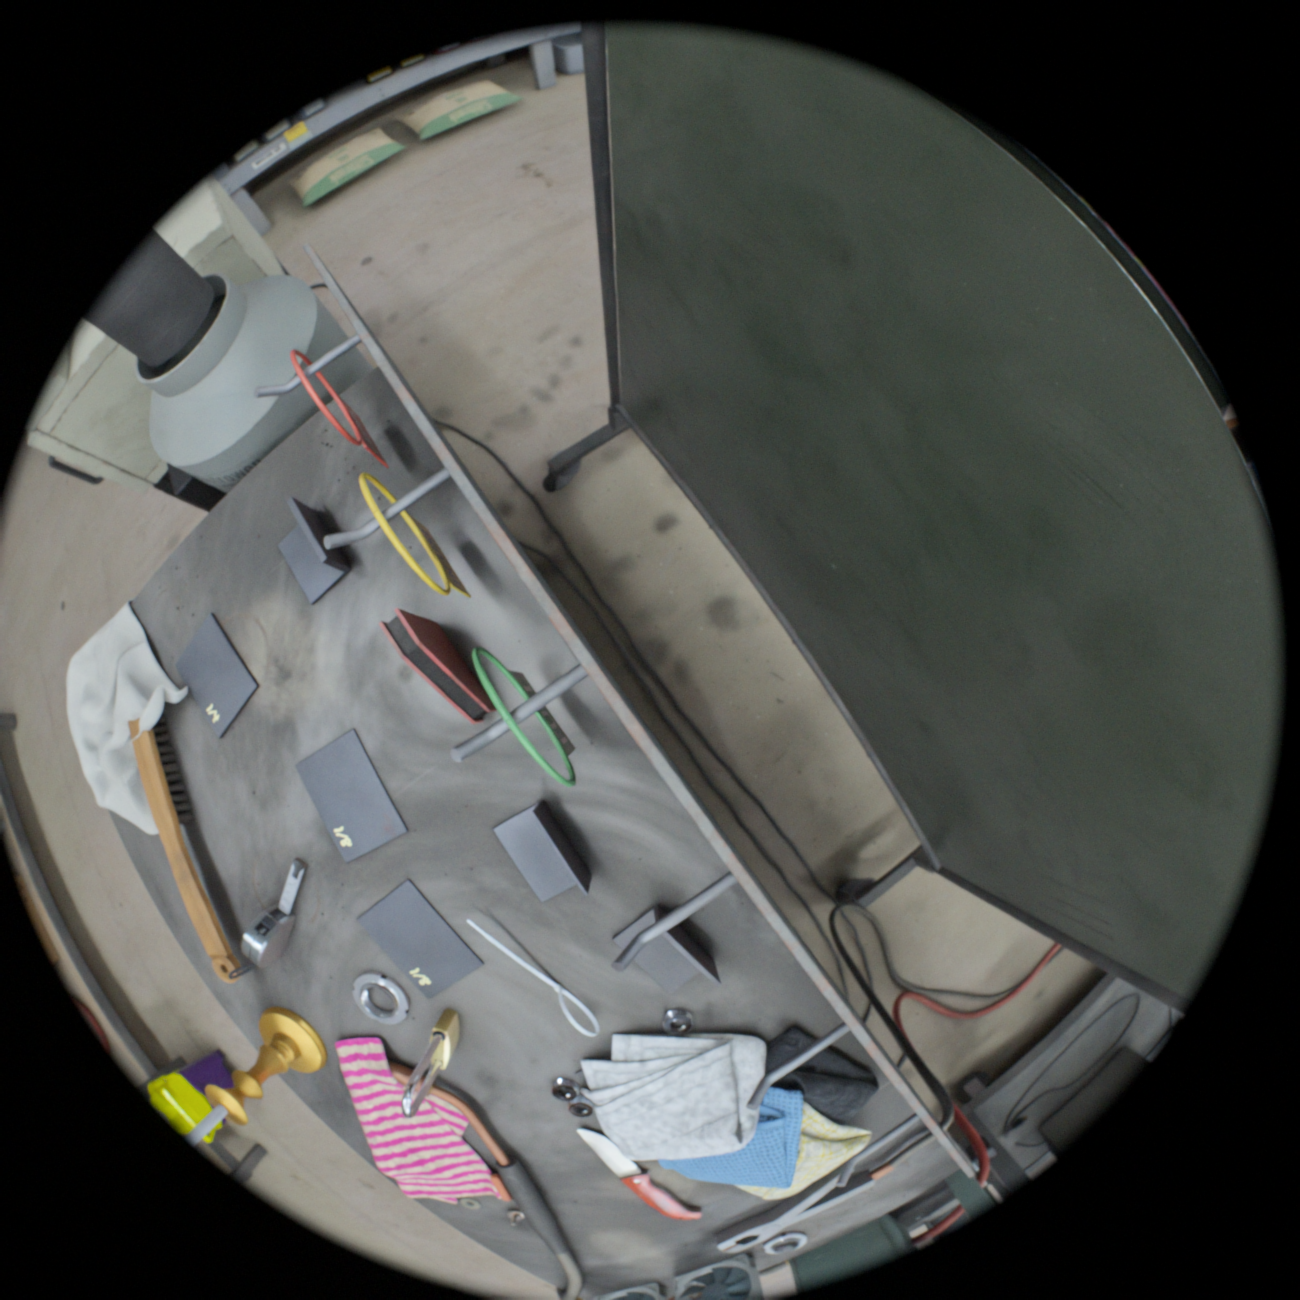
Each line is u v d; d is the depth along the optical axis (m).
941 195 0.210
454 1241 1.249
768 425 0.642
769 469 0.724
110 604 1.350
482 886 0.472
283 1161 1.261
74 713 0.462
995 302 0.244
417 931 0.467
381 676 0.480
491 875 0.473
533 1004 0.467
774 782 1.330
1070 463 0.277
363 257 1.397
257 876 0.472
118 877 1.311
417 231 1.400
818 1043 0.306
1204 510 0.185
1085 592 0.331
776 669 1.341
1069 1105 1.043
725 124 0.290
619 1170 0.448
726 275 0.477
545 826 0.431
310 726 0.478
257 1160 1.172
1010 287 0.225
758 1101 0.285
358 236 1.402
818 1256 0.455
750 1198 0.454
